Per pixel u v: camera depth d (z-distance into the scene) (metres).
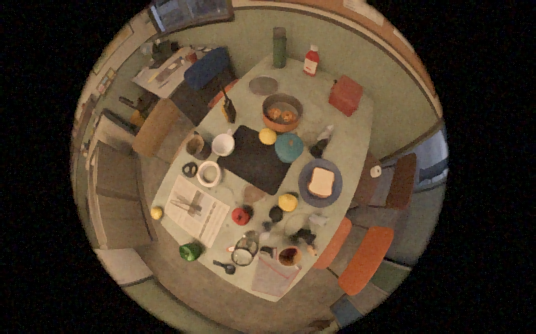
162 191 0.536
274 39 0.502
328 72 0.674
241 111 0.614
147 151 0.662
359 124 0.547
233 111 0.534
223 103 0.497
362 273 0.309
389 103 0.500
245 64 1.025
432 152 0.969
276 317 0.715
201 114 1.188
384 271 0.464
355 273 0.350
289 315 0.711
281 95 0.560
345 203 0.456
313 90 0.623
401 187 0.425
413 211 0.636
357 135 0.532
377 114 0.651
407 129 0.485
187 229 0.474
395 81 0.346
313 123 0.566
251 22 0.562
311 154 0.520
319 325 0.463
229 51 0.935
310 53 0.518
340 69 0.590
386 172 1.124
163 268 0.993
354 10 0.155
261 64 0.716
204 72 0.789
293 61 0.710
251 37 0.702
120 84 0.948
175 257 1.056
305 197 0.466
